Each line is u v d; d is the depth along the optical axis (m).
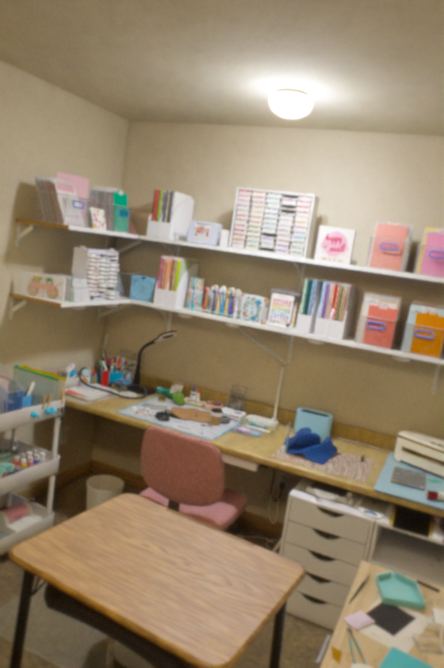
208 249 3.448
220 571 1.450
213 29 1.887
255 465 2.782
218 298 3.160
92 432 3.895
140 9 1.801
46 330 3.259
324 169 3.119
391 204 2.988
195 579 1.399
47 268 3.168
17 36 2.228
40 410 2.739
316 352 3.223
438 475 2.783
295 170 3.186
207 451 2.529
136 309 3.695
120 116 3.512
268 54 2.053
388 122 2.756
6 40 2.296
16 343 3.054
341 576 2.547
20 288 3.004
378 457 2.949
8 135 2.729
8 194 2.803
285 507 3.379
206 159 3.404
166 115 3.306
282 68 2.186
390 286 3.026
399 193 2.967
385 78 2.128
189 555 1.505
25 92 2.774
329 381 3.206
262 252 3.039
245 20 1.775
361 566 1.785
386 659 1.362
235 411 3.258
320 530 2.675
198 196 3.446
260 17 1.736
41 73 2.742
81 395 3.233
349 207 3.080
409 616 1.552
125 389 3.568
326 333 2.919
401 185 2.960
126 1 1.752
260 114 2.968
